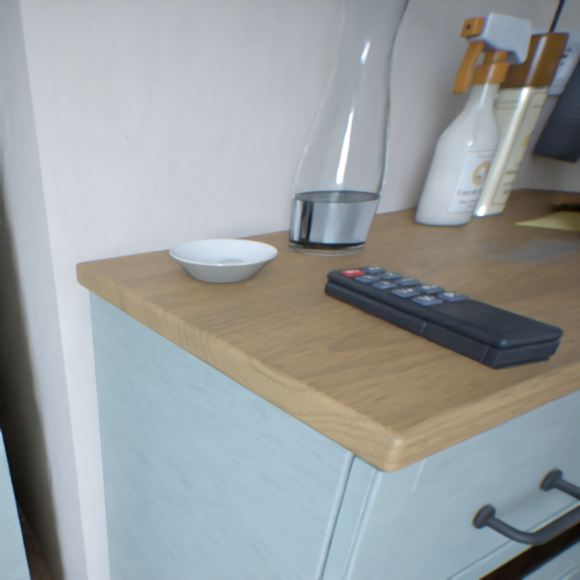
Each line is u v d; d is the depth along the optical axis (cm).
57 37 47.1
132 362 52.8
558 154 87.3
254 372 32.5
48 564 121.5
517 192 87.8
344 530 31.7
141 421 55.1
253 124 61.2
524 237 59.3
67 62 48.4
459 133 61.4
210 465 44.0
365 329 36.5
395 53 66.9
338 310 40.2
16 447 116.5
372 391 28.4
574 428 41.5
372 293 38.1
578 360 31.3
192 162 59.4
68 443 72.9
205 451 44.1
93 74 49.9
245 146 62.0
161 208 60.1
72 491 79.0
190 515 50.6
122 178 56.0
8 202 65.0
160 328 42.2
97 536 82.3
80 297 60.1
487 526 39.8
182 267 48.4
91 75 49.9
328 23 60.1
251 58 57.3
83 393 67.1
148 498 59.7
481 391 28.1
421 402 27.2
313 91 63.3
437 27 68.3
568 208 70.8
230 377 35.2
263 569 41.1
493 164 68.2
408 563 38.0
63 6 46.3
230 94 58.0
